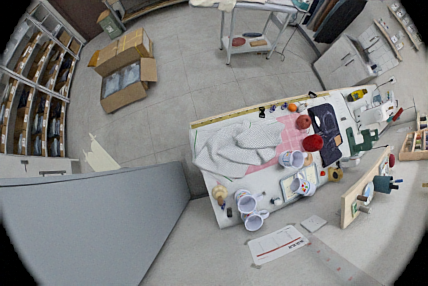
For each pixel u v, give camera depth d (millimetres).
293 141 645
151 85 1494
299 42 1621
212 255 394
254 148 608
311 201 525
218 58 1540
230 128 627
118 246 252
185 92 1478
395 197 135
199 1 671
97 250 172
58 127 1211
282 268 233
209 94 1474
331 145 613
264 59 1547
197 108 1453
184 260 381
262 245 376
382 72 563
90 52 1642
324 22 836
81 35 1377
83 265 102
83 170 1348
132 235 341
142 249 347
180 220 804
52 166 805
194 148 645
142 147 1398
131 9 1497
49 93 946
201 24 1639
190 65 1526
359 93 532
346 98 685
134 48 1153
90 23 1306
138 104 1463
